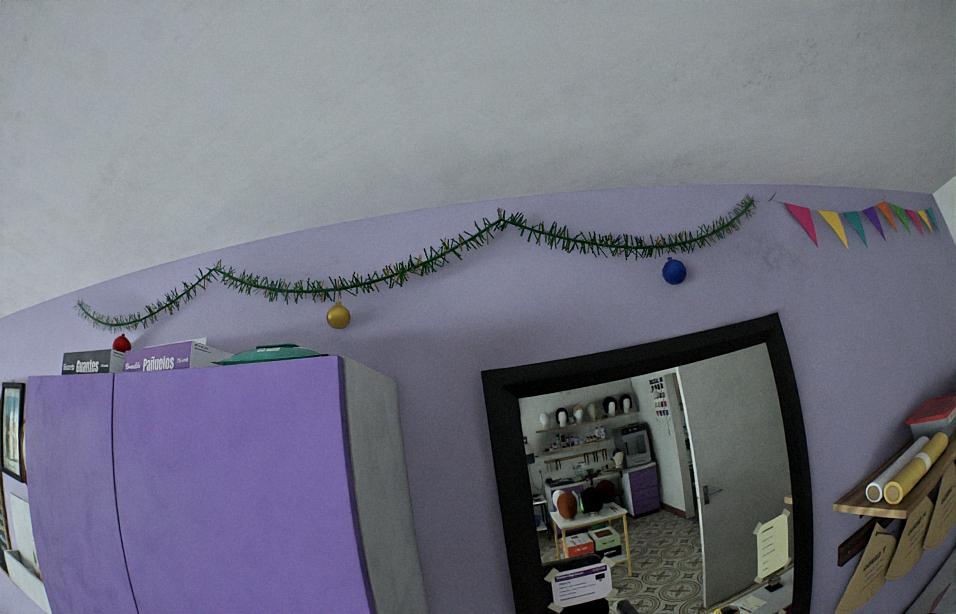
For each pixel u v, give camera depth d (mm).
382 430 477
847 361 586
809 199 750
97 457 313
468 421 597
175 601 250
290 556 290
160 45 267
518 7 347
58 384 350
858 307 631
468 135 560
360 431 389
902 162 608
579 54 420
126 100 310
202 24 269
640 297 665
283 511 308
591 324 650
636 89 483
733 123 550
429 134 545
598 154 638
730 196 748
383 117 494
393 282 671
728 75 439
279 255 720
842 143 572
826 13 272
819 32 310
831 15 272
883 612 292
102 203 466
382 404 503
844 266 674
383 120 500
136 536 278
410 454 579
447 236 720
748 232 712
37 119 238
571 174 693
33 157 286
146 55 268
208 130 423
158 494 304
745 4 306
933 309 605
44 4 117
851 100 432
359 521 324
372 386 471
